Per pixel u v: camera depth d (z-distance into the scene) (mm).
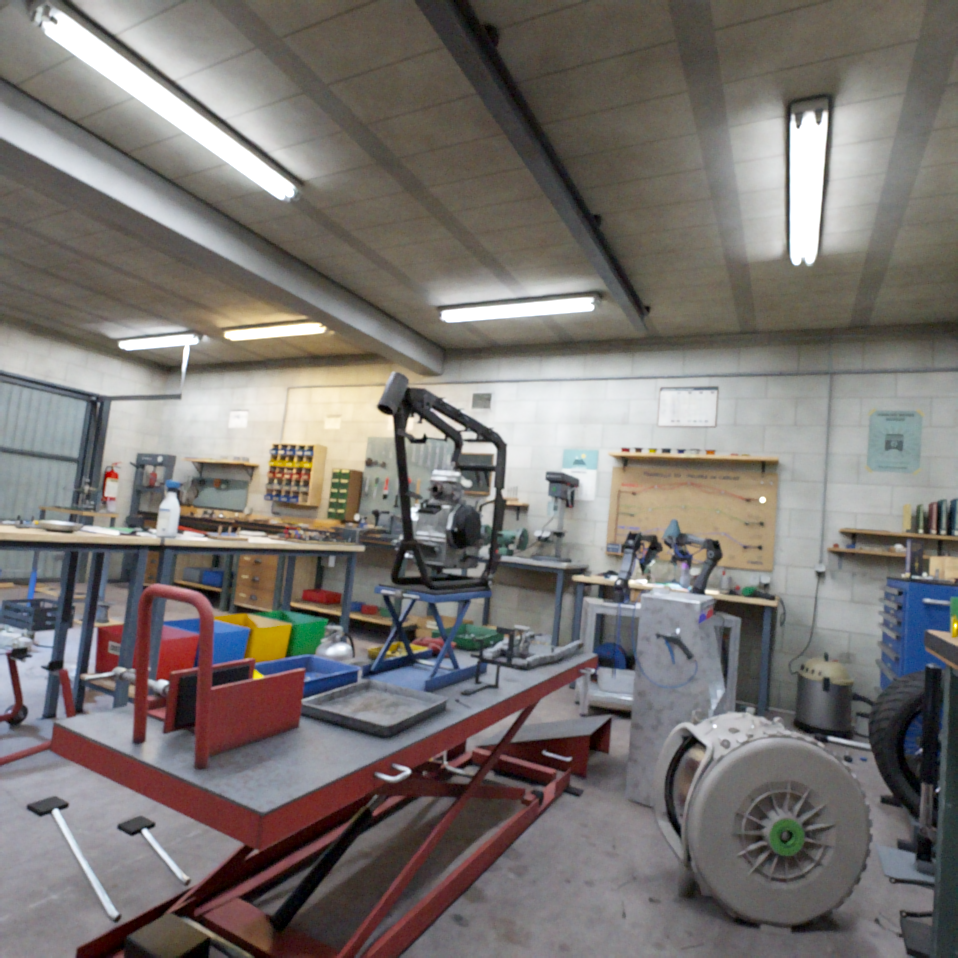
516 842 2039
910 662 2784
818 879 1676
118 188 2970
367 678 1829
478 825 2133
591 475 4995
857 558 4082
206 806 1013
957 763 1503
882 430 4102
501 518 2147
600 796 2481
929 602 2738
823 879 1676
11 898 1487
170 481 2650
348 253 3894
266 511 6628
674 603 2484
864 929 1718
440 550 1913
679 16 1906
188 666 2905
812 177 2516
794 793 1703
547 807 2331
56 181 2847
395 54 2186
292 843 1797
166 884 1616
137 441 7396
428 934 1528
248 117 2623
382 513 5609
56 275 4801
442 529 1919
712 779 1695
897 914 1808
